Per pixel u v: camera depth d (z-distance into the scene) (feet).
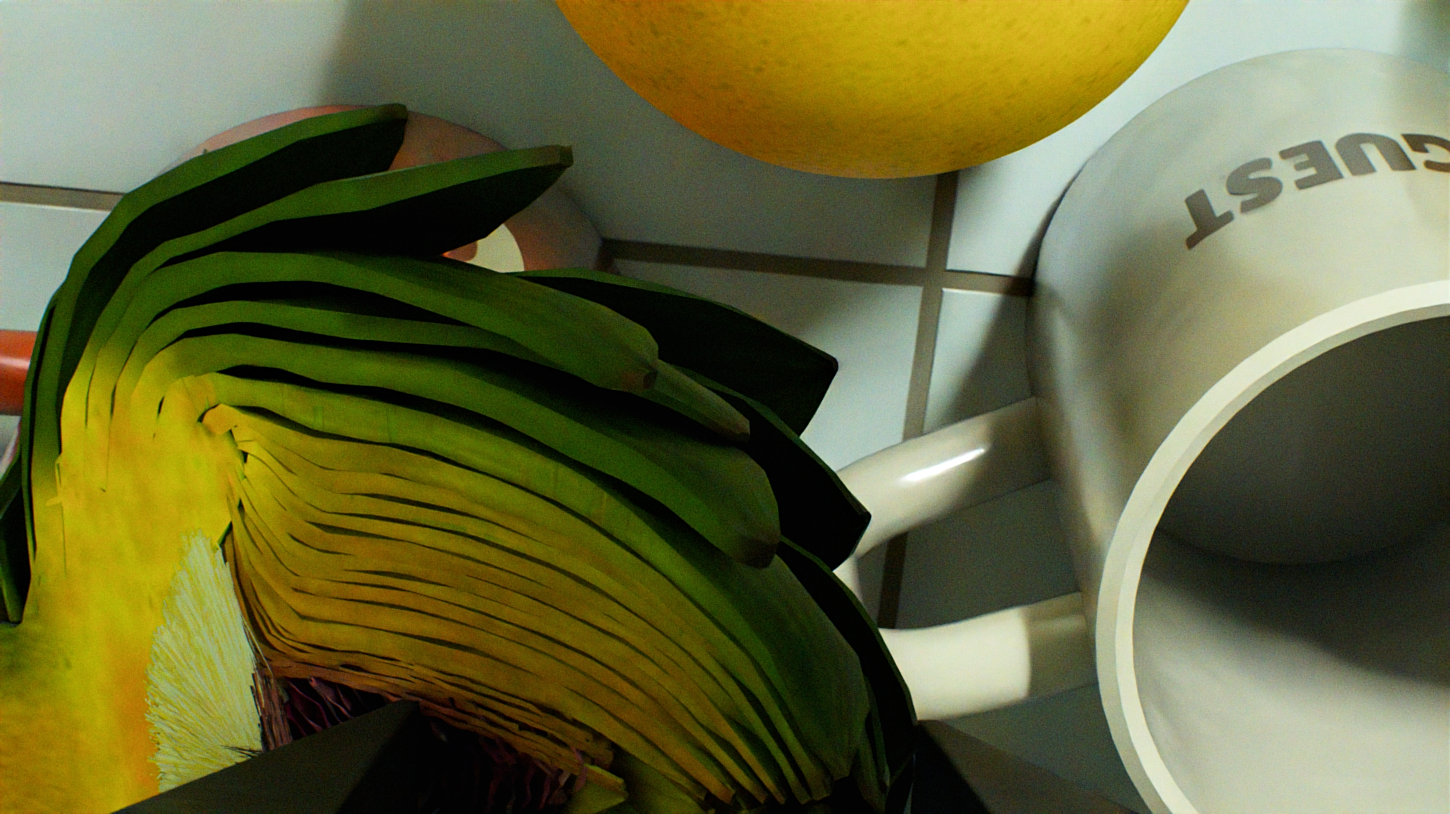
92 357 0.986
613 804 0.884
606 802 0.887
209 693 0.981
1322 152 1.399
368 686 0.936
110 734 1.019
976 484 1.516
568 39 1.532
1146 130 1.515
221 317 0.942
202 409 0.956
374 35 1.528
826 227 1.568
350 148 0.951
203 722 0.985
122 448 0.985
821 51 1.259
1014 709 1.660
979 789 0.856
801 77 1.271
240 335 0.938
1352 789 1.429
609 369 0.848
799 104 1.284
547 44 1.533
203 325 0.948
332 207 0.901
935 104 1.285
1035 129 1.334
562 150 0.876
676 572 0.843
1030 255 1.577
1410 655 1.526
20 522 1.049
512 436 0.876
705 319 0.975
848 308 1.583
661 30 1.279
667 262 1.572
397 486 0.907
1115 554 1.286
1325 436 1.593
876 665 0.905
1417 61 1.535
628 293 0.979
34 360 1.005
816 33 1.254
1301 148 1.410
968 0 1.248
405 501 0.909
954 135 1.308
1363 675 1.517
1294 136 1.426
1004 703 1.354
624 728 0.867
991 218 1.570
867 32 1.252
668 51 1.286
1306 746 1.456
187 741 0.994
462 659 0.904
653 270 1.573
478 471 0.886
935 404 1.601
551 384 0.883
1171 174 1.454
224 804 0.808
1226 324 1.298
